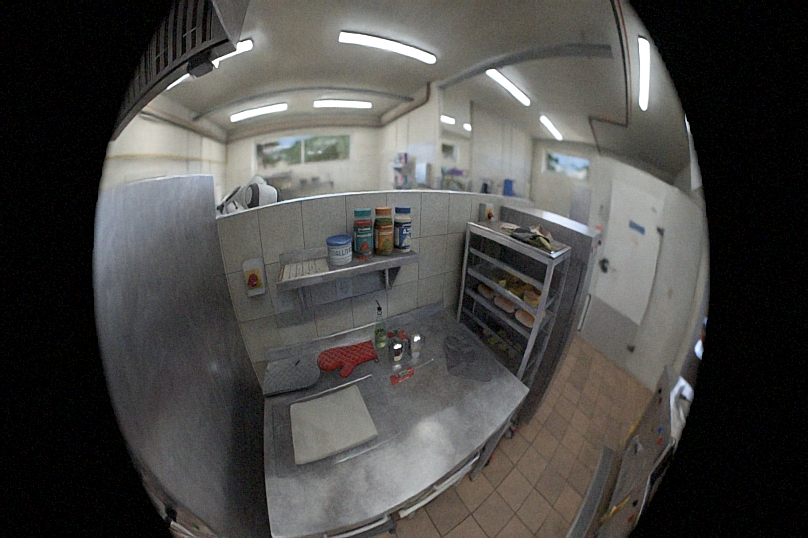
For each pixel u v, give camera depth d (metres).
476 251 1.096
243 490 0.292
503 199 1.343
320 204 0.776
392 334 1.025
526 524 0.609
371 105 3.874
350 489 0.418
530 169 4.700
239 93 1.784
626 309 1.344
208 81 1.044
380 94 2.968
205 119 1.821
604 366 1.519
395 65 2.224
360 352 0.901
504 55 1.534
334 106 3.668
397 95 3.070
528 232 0.835
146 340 0.111
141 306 0.109
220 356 0.461
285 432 0.532
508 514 0.730
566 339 0.925
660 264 0.761
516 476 0.961
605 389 1.241
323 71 2.143
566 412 1.268
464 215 1.182
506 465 1.065
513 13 0.846
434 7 1.071
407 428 0.617
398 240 0.867
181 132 1.164
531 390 1.180
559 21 0.616
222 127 2.570
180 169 1.339
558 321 0.983
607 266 1.615
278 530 0.240
